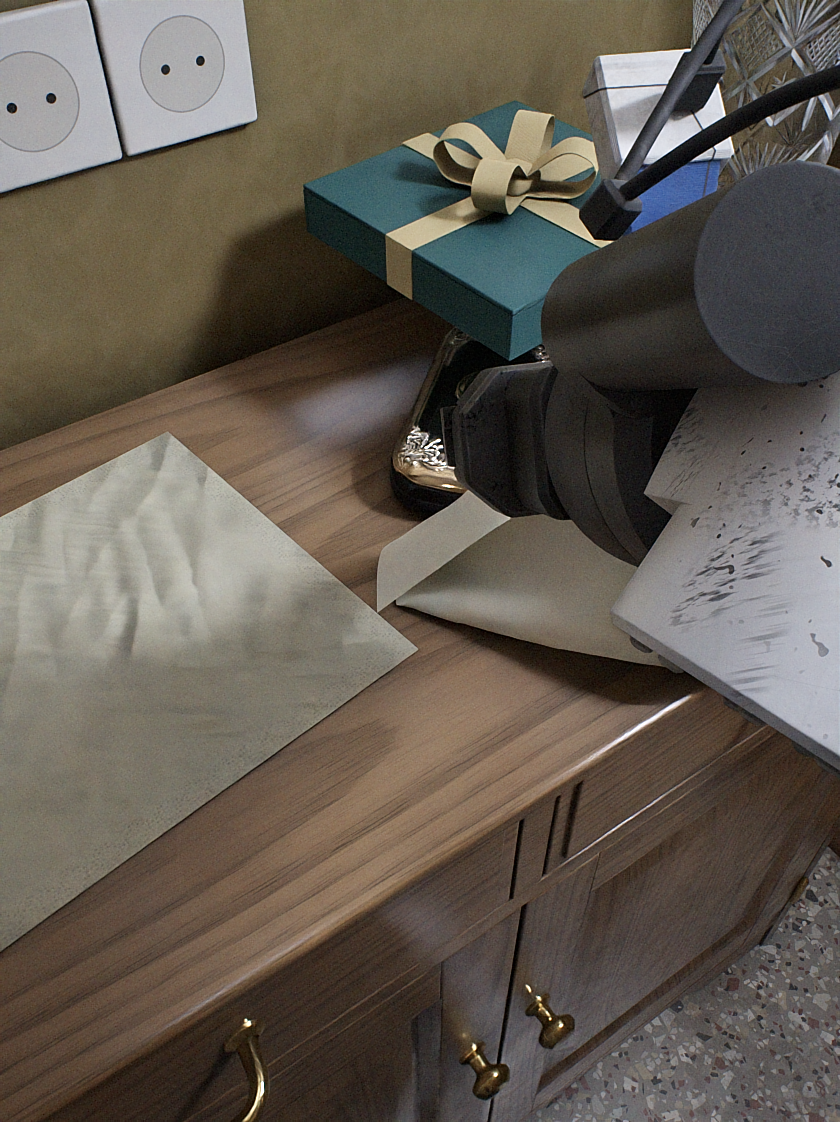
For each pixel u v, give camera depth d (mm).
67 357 644
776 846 964
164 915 430
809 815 970
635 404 240
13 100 524
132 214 609
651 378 203
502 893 584
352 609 543
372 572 562
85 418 679
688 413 227
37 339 624
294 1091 591
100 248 611
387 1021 610
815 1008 1238
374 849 450
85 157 563
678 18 761
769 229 159
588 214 241
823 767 184
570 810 564
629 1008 1046
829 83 197
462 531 493
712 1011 1235
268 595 550
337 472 618
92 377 663
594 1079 1184
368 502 600
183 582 556
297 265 701
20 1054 393
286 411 658
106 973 414
